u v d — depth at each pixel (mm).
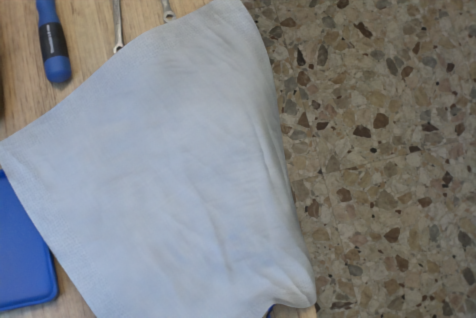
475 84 1408
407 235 1319
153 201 491
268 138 518
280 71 1390
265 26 1414
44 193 489
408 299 1287
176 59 504
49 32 514
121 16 543
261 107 526
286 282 493
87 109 510
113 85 503
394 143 1365
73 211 487
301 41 1410
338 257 1302
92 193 491
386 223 1323
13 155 498
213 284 487
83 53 533
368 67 1403
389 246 1312
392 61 1410
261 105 527
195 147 500
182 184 496
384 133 1369
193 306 485
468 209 1338
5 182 501
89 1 545
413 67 1409
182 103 500
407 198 1338
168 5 543
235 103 512
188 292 483
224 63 523
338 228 1316
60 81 517
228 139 501
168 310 481
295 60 1398
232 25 541
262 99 532
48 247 481
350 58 1406
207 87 508
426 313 1282
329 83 1390
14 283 483
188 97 501
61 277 489
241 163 500
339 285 1288
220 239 484
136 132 501
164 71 496
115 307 476
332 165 1347
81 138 503
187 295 484
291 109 1371
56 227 484
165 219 488
